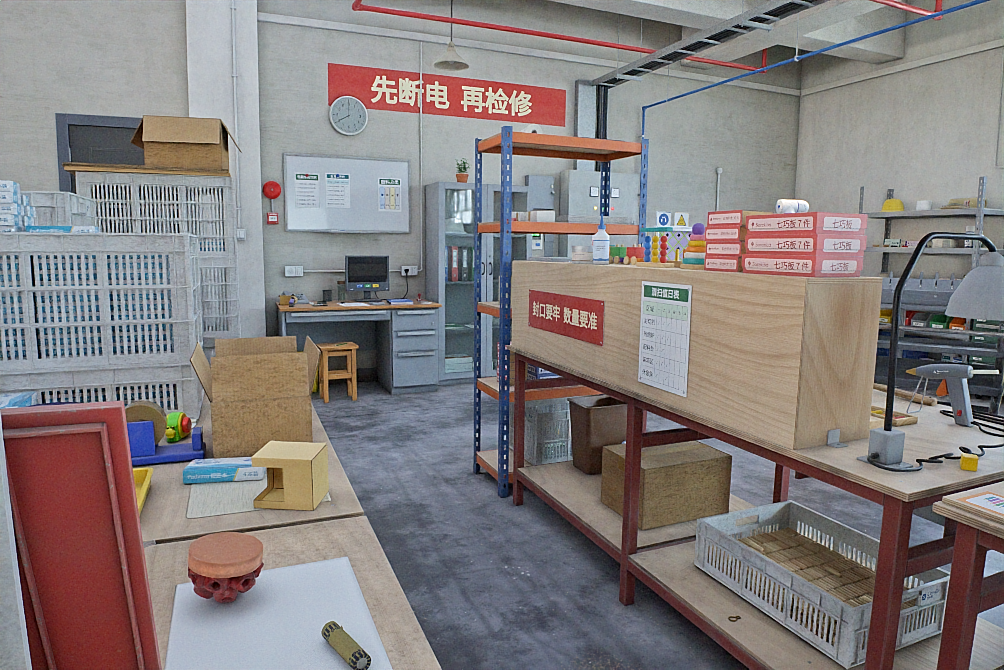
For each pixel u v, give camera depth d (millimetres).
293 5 5233
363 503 3090
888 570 1279
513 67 6043
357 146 5583
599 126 6434
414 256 5906
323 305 5108
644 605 2220
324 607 860
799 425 1469
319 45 5353
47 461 544
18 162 4632
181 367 1727
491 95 5992
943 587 1694
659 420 4657
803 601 1743
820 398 1485
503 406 3122
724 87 7016
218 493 1248
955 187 5845
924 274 6170
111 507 582
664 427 4474
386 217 5749
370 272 5586
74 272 1600
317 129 5435
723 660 1914
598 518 2492
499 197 6143
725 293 1659
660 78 6683
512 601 2242
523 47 6015
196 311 1904
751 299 1574
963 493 1170
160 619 821
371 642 785
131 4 4783
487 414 4780
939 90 5929
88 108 4764
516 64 6051
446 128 5869
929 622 1690
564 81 6264
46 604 593
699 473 2457
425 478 3439
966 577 1131
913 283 3695
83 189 2829
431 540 2708
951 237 1364
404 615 846
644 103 6646
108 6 4725
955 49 5762
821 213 1444
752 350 1578
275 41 5216
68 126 4741
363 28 5435
